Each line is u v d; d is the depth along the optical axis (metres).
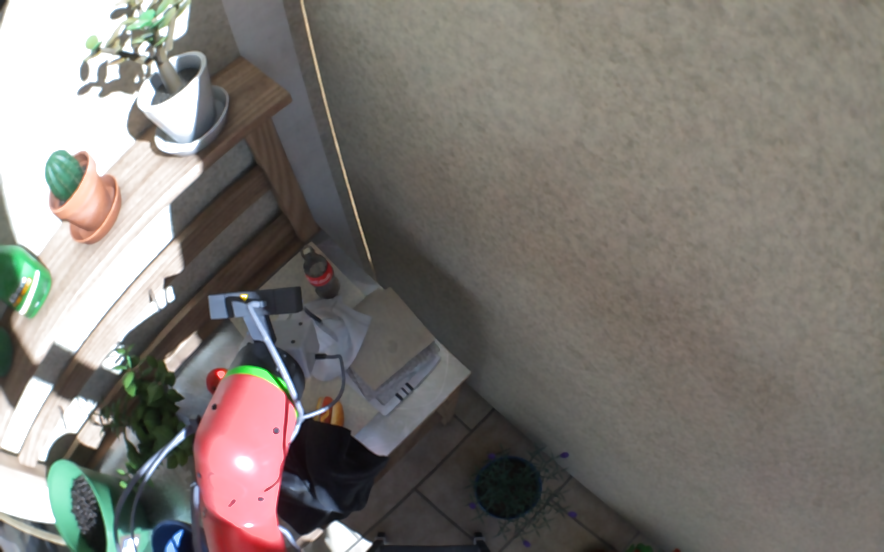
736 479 0.601
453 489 1.538
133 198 0.456
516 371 1.105
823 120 0.192
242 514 0.404
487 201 0.627
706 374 0.498
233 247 0.863
